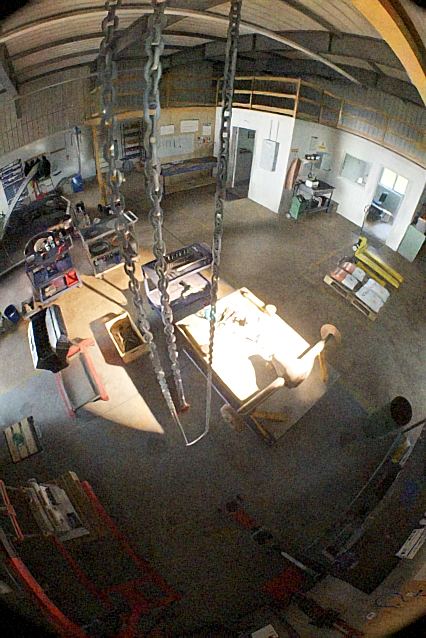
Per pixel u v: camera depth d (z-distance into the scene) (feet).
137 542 4.940
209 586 3.924
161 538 5.200
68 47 5.954
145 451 7.345
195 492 6.528
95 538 4.427
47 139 17.112
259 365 7.530
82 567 3.558
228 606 3.221
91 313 11.170
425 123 13.072
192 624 2.397
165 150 18.056
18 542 3.114
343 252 16.281
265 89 26.897
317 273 14.274
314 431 8.134
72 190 22.107
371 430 7.531
